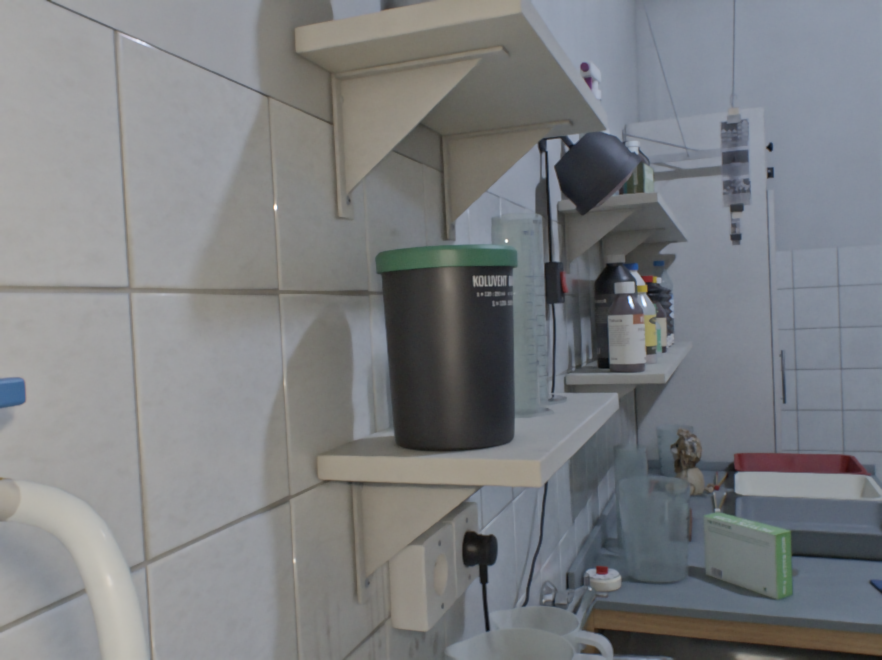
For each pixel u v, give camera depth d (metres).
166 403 0.457
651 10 3.068
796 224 2.924
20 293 0.366
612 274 1.608
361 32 0.581
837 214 2.875
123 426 0.424
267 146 0.567
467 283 0.589
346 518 0.662
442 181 0.915
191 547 0.474
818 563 1.615
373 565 0.674
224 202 0.516
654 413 2.628
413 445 0.608
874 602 1.400
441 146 0.916
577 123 0.879
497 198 1.134
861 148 2.839
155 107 0.456
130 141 0.436
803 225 2.916
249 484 0.532
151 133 0.452
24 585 0.362
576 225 1.582
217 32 0.515
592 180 1.324
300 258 0.605
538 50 0.621
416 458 0.581
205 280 0.495
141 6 0.448
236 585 0.515
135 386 0.436
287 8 0.599
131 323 0.435
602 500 1.932
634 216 1.687
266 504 0.550
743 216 2.504
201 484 0.484
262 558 0.544
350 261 0.685
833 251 2.885
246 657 0.522
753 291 2.504
